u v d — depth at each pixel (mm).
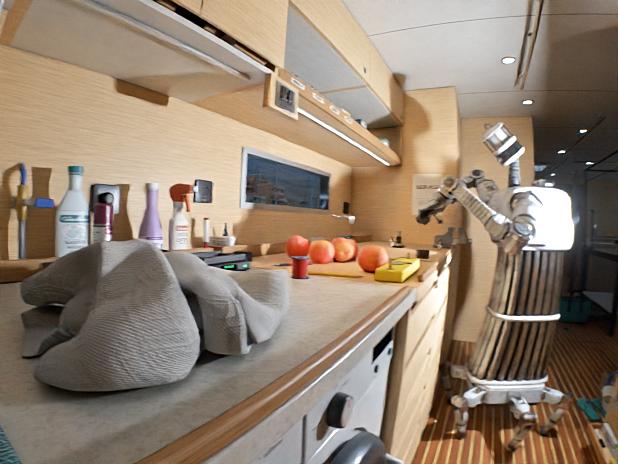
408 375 725
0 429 111
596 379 1539
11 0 367
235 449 168
